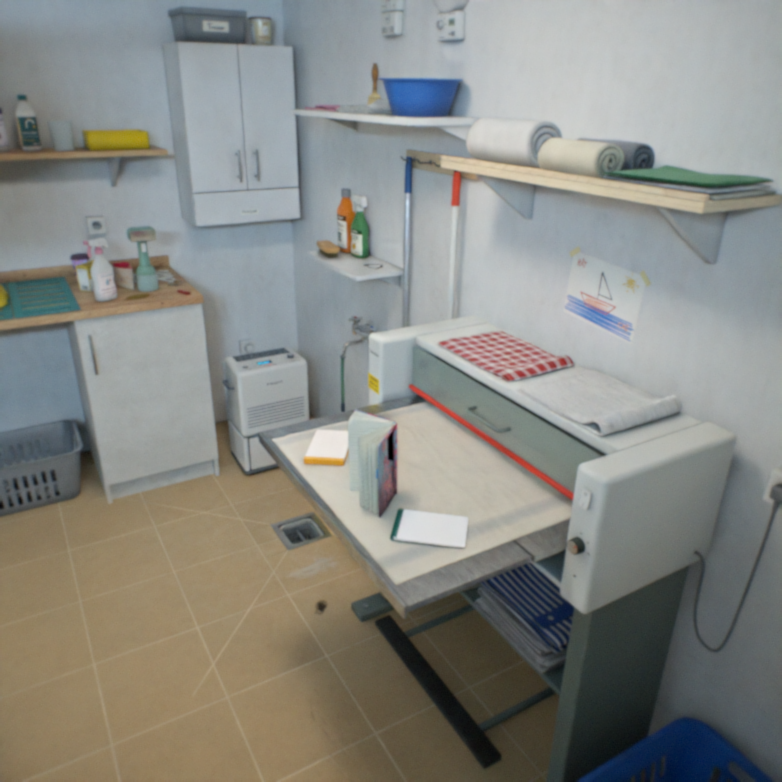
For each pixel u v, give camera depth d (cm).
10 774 180.5
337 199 299.0
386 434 143.9
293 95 300.9
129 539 274.5
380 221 269.4
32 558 262.7
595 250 174.5
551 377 172.4
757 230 136.2
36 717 196.8
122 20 281.0
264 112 297.2
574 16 165.7
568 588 141.7
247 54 285.1
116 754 186.3
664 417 152.1
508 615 176.0
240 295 350.8
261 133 299.9
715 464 143.5
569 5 166.3
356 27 256.2
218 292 344.3
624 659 158.2
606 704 162.0
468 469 166.9
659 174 136.3
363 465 144.7
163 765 183.4
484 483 161.0
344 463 168.2
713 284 147.1
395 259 264.9
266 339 367.5
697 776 168.3
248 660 217.5
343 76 272.5
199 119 284.9
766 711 156.7
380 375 199.2
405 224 243.7
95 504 297.1
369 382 205.9
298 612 237.7
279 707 201.1
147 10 284.1
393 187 255.6
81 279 280.9
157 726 194.7
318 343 351.3
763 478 145.8
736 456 150.5
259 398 306.5
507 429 165.8
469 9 198.6
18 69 269.4
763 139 131.6
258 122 297.5
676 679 179.2
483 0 192.7
